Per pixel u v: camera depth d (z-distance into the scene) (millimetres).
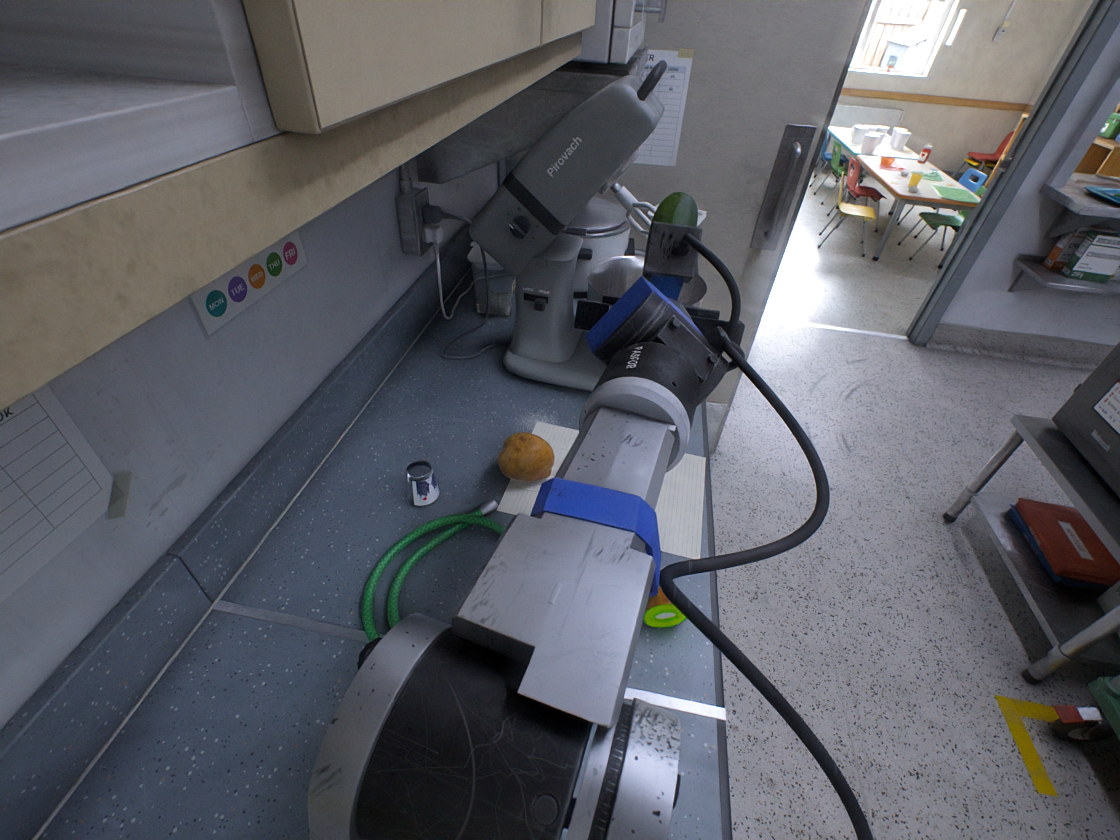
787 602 1679
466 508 756
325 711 540
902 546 1879
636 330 313
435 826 129
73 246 132
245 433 665
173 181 156
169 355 535
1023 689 1505
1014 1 4948
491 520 717
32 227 122
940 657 1565
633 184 1577
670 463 266
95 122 133
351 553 687
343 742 135
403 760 134
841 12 1246
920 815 1255
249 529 665
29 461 419
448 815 129
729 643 214
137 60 176
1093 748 1393
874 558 1832
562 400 965
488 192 1511
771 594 1698
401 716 139
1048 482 2182
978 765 1346
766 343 2930
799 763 1326
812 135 1412
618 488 209
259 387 677
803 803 1261
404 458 827
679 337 310
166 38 170
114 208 140
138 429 514
